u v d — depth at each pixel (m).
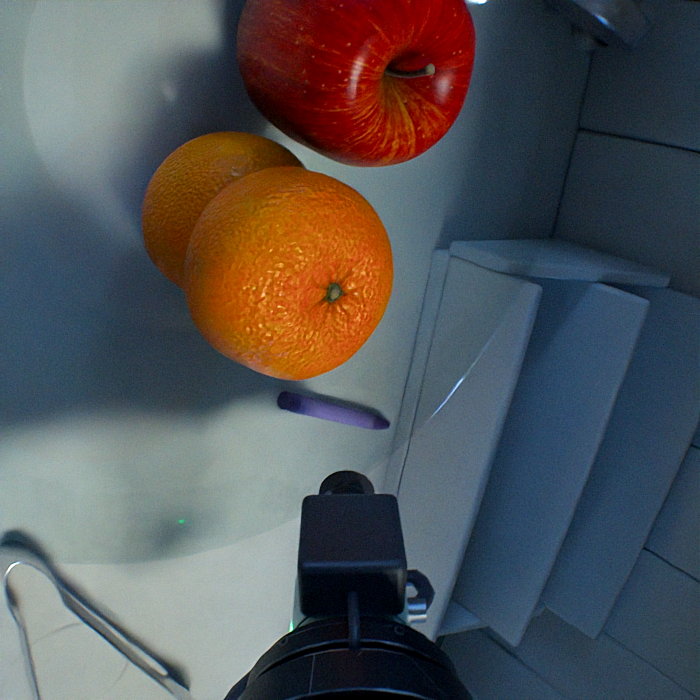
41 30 0.170
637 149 0.351
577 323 0.330
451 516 0.350
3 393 0.207
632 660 0.410
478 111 0.313
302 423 0.319
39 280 0.201
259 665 0.158
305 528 0.179
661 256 0.352
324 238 0.151
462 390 0.331
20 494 0.226
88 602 0.270
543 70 0.336
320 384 0.316
